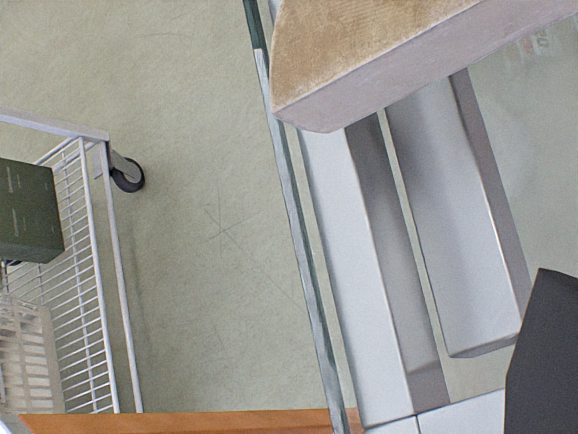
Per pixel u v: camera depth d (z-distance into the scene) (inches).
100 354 73.22
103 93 78.05
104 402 72.06
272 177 63.27
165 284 69.10
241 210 64.82
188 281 67.44
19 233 64.79
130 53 76.32
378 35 10.42
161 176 71.22
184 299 67.46
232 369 63.21
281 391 59.97
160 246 70.11
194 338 66.17
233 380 62.99
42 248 65.86
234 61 67.56
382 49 10.35
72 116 80.72
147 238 71.28
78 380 74.73
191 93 70.27
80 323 75.59
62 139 81.25
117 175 70.36
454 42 10.31
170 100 71.84
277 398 60.11
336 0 10.95
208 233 66.74
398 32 10.23
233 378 63.02
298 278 60.40
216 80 68.57
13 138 87.04
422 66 10.74
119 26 77.98
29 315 68.06
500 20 9.98
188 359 66.28
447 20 9.86
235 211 65.21
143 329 70.08
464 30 10.09
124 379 70.79
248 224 64.16
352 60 10.62
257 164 64.42
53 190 69.08
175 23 72.88
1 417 19.20
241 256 64.17
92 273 75.41
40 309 66.79
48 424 19.76
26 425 19.40
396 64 10.61
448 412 10.90
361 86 11.00
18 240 64.43
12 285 83.45
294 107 11.28
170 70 72.40
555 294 2.30
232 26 68.28
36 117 65.19
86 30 81.32
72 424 20.21
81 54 81.26
